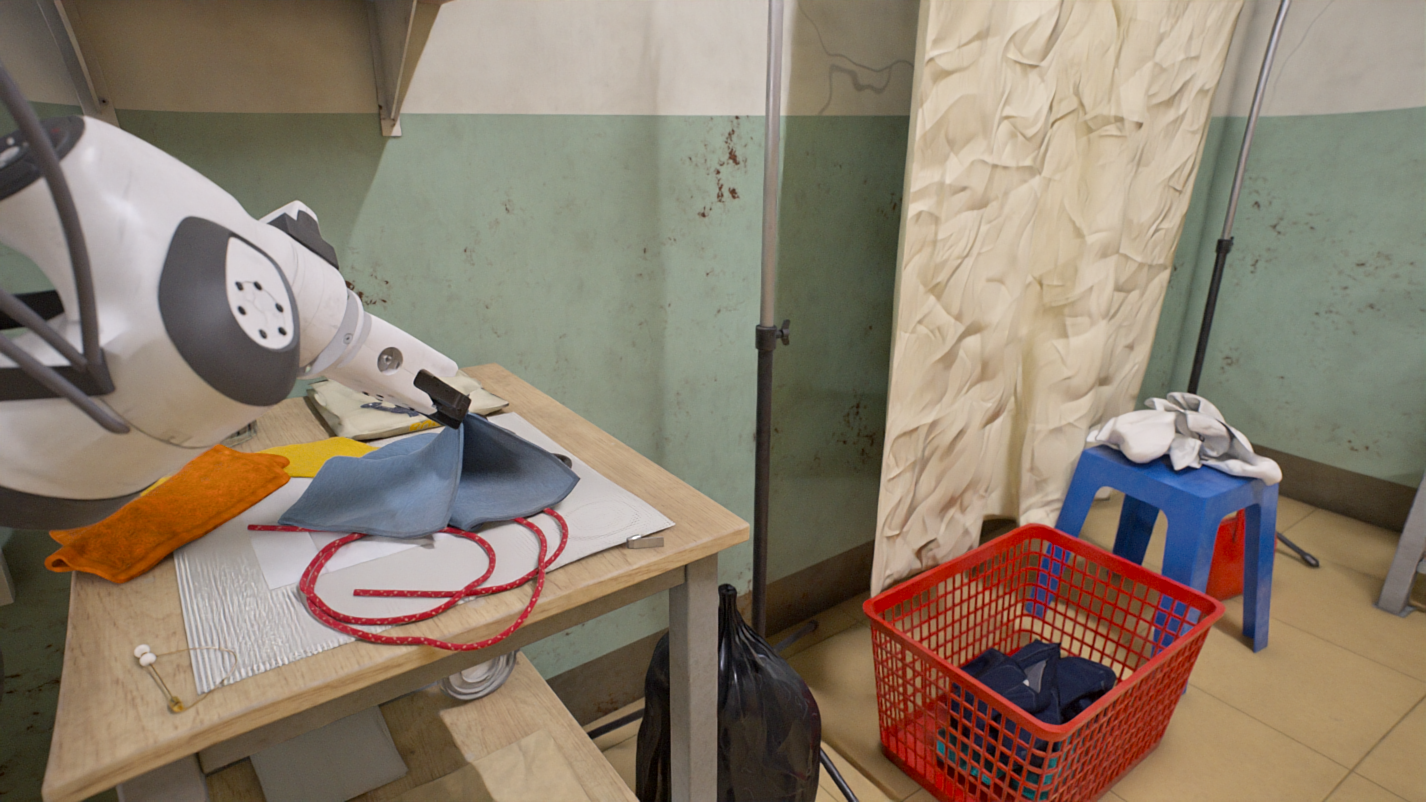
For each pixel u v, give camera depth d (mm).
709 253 1395
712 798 818
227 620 571
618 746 1479
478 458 765
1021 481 1791
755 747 1043
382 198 1055
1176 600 1461
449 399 646
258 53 931
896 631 1319
